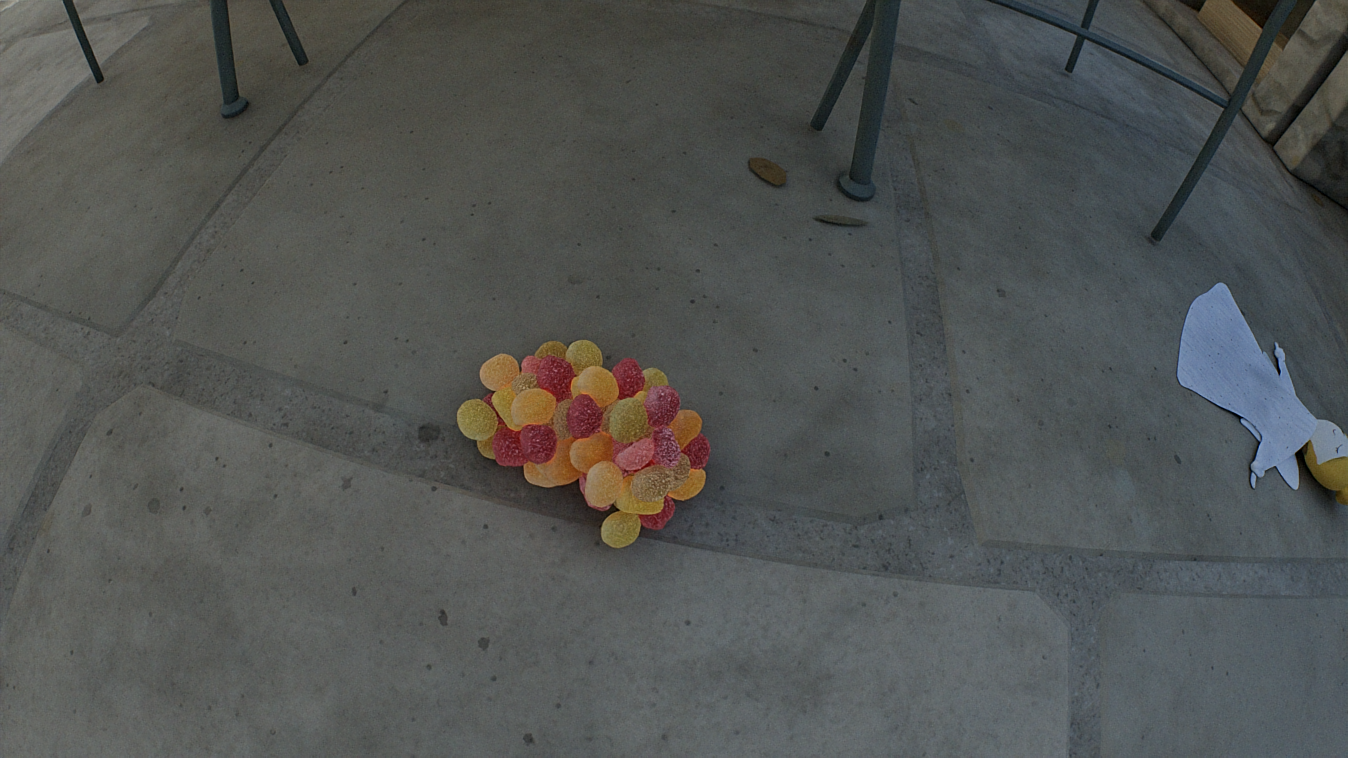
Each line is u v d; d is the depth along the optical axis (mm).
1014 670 290
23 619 275
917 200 534
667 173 535
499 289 455
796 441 387
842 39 721
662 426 326
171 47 741
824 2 784
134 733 249
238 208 514
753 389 409
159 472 355
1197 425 386
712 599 327
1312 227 604
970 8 853
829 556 344
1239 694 248
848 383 413
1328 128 575
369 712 281
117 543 321
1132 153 628
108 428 371
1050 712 271
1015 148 597
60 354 410
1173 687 264
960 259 486
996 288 468
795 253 483
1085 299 466
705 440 354
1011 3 395
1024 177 565
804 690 295
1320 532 309
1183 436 380
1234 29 894
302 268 466
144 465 357
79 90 702
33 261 476
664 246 483
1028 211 532
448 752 272
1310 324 464
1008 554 339
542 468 341
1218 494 346
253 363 411
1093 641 297
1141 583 316
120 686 265
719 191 523
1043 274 481
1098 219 535
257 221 499
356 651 301
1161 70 373
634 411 310
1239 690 250
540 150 551
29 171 575
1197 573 313
